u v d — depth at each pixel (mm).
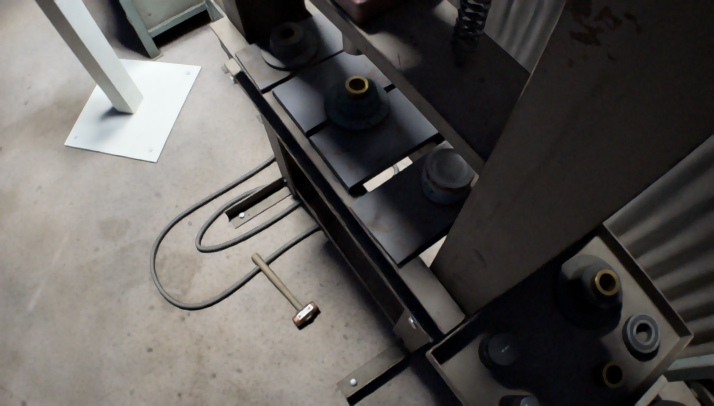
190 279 1545
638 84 188
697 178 753
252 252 1583
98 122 1836
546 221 327
